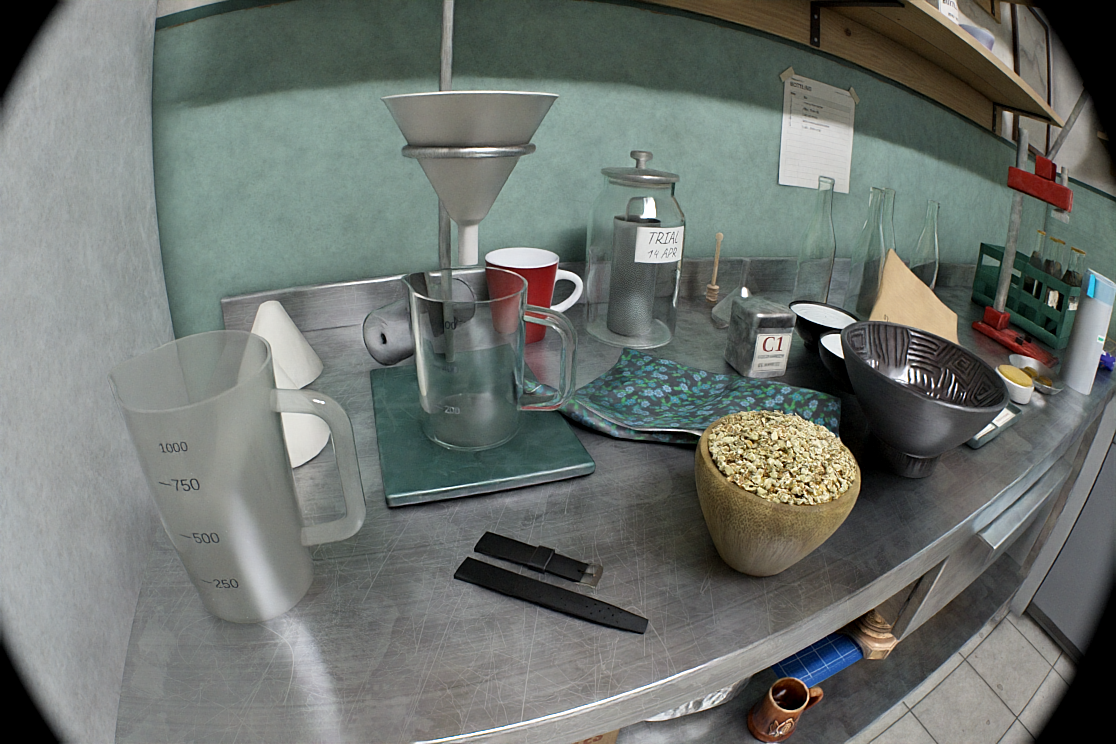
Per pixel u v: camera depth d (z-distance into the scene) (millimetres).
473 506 418
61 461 302
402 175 686
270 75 567
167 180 568
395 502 401
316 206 663
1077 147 1080
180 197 585
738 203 868
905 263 1055
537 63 676
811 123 846
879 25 737
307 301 694
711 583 349
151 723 202
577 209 786
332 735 232
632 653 299
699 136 796
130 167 461
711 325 777
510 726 252
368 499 417
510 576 349
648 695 281
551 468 440
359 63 602
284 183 635
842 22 762
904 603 483
